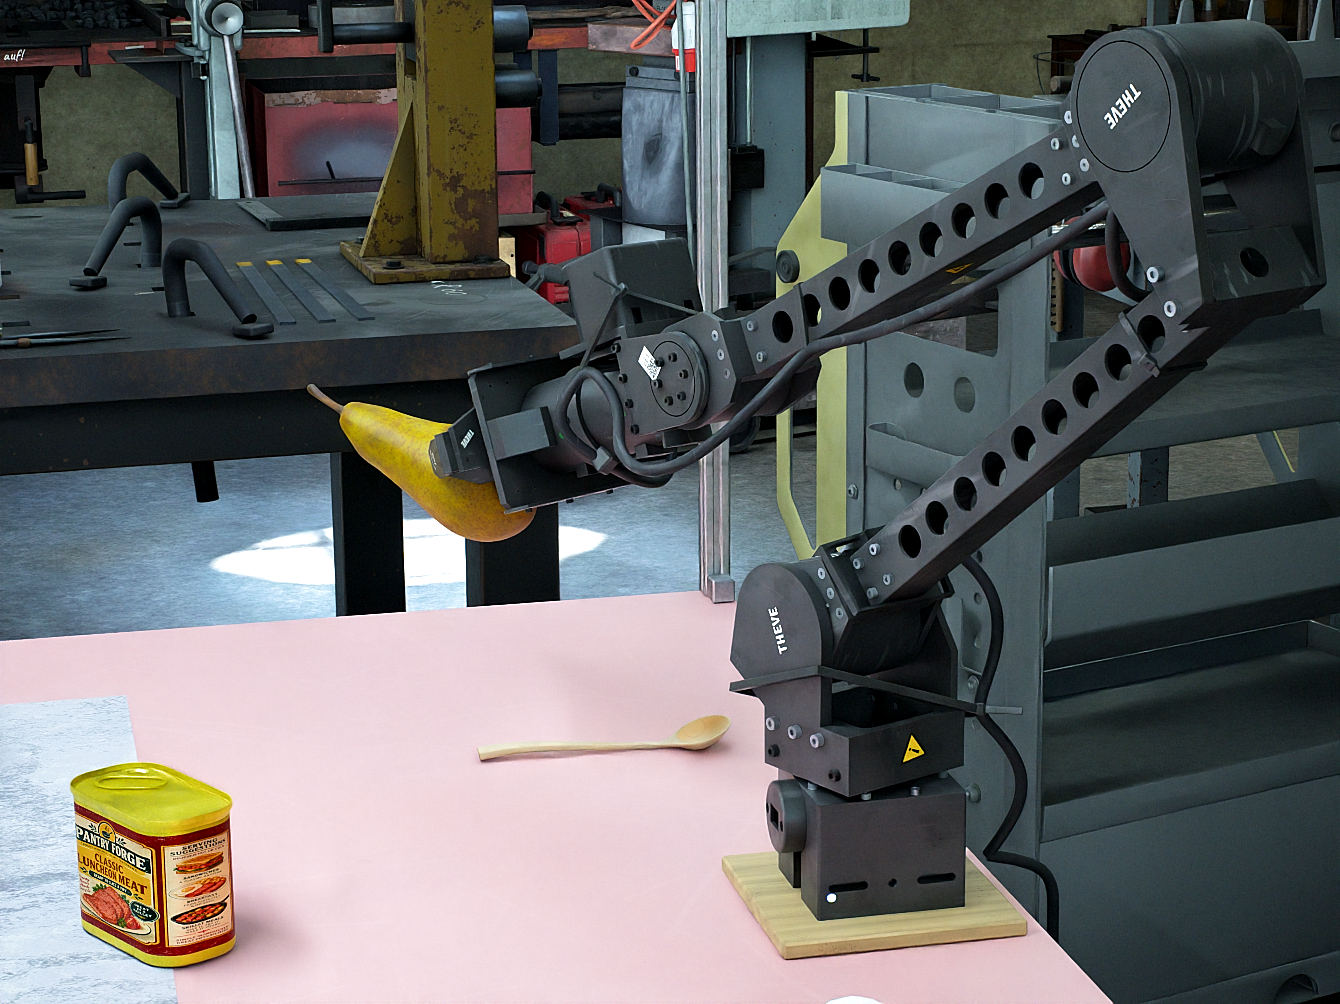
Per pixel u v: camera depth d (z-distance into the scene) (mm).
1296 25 8532
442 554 5181
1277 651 3322
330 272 3121
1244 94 1321
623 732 1931
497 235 3087
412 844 1730
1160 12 4015
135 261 3207
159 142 7924
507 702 1996
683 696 2005
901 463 2797
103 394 2697
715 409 1628
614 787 1825
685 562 5111
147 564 5135
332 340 2743
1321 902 2951
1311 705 3132
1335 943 2973
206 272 2793
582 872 1683
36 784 1836
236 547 5243
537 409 1739
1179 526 3184
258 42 6512
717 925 1603
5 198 7849
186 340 2746
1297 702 3142
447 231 3071
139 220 3510
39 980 1534
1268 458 3365
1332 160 2748
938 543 1515
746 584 1608
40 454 2719
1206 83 1307
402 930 1601
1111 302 7599
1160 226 1317
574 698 2003
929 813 1582
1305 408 2795
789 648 1586
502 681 2043
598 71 8206
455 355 2778
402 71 3150
